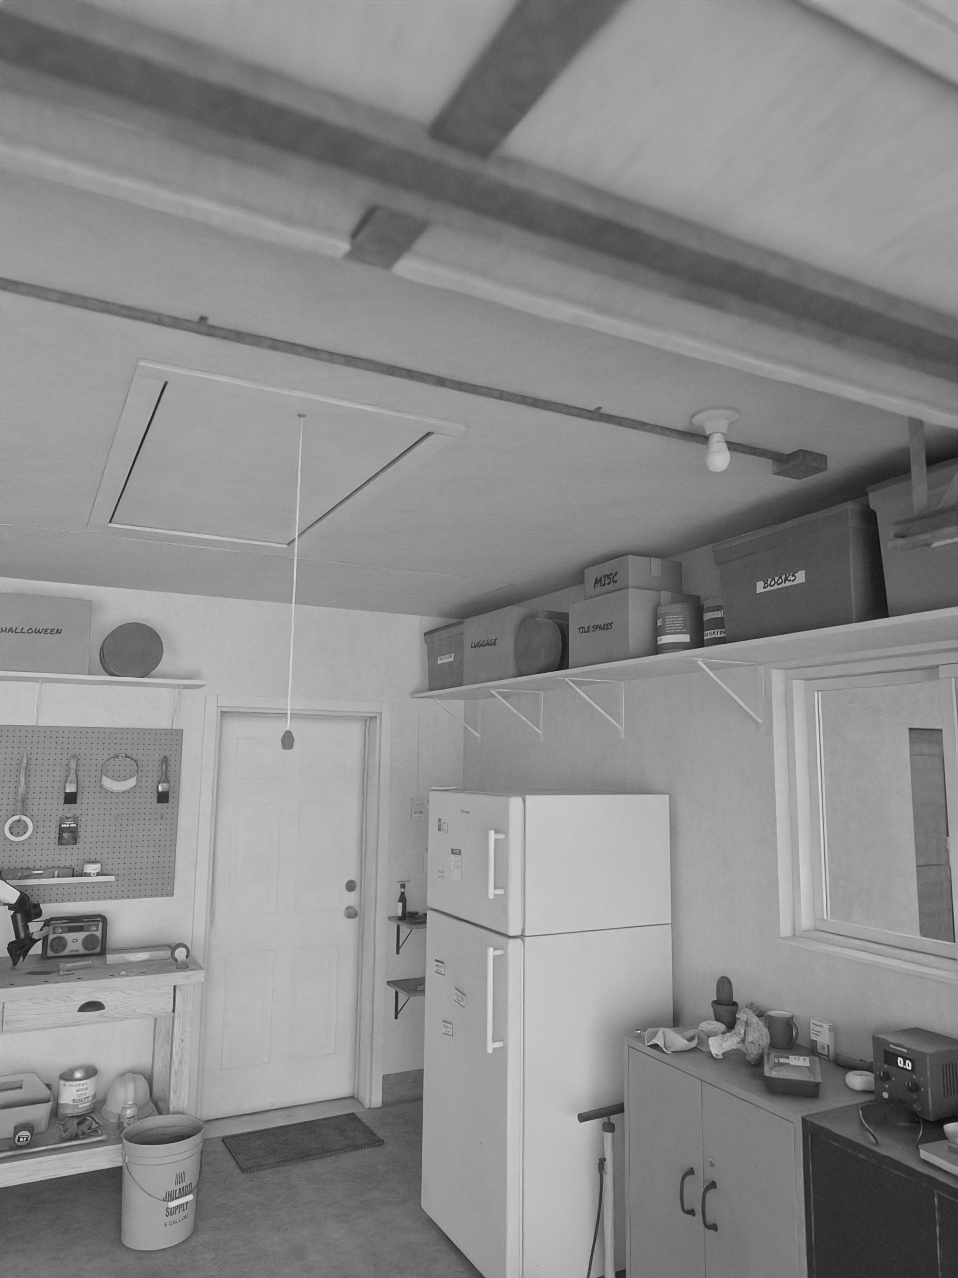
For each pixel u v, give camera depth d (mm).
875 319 1017
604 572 3496
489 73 672
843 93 694
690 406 2100
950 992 2413
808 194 828
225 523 3157
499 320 1702
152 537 3391
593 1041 3174
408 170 769
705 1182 2540
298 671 4764
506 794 3299
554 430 2260
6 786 4054
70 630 4022
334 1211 3575
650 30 638
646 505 2905
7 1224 3449
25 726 4118
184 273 1550
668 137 755
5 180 1305
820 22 625
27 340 1804
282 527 3203
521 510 2977
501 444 2364
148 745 4351
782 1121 2311
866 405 2084
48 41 635
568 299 1058
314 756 4902
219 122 712
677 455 2433
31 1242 3322
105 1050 4130
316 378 1969
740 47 651
